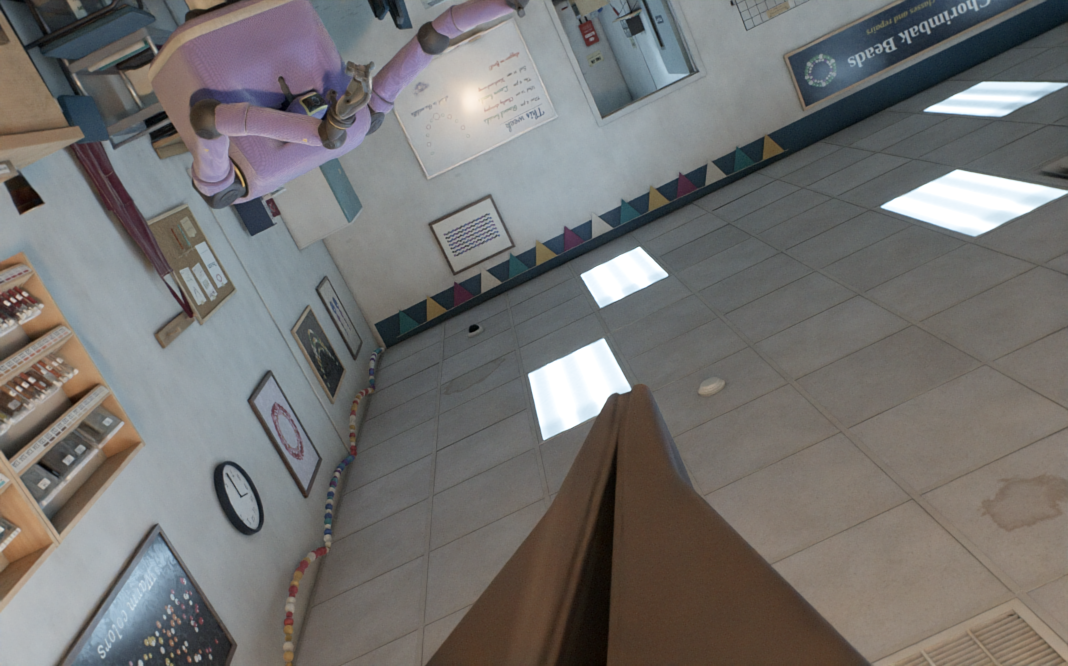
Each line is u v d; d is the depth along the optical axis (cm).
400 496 513.6
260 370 522.7
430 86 792.1
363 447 621.1
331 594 441.3
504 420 549.4
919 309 437.6
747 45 806.1
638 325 596.1
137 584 312.3
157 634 310.4
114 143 446.2
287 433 513.9
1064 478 286.9
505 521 429.4
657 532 9.3
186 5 514.1
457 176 814.6
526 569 9.7
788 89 818.7
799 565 306.1
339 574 457.4
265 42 250.3
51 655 260.2
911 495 312.6
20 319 314.6
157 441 373.0
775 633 7.2
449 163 809.9
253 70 248.1
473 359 693.2
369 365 748.0
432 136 802.9
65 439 299.2
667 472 10.3
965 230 500.6
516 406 561.1
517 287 839.6
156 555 331.5
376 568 445.0
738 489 365.0
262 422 486.5
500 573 9.9
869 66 817.7
